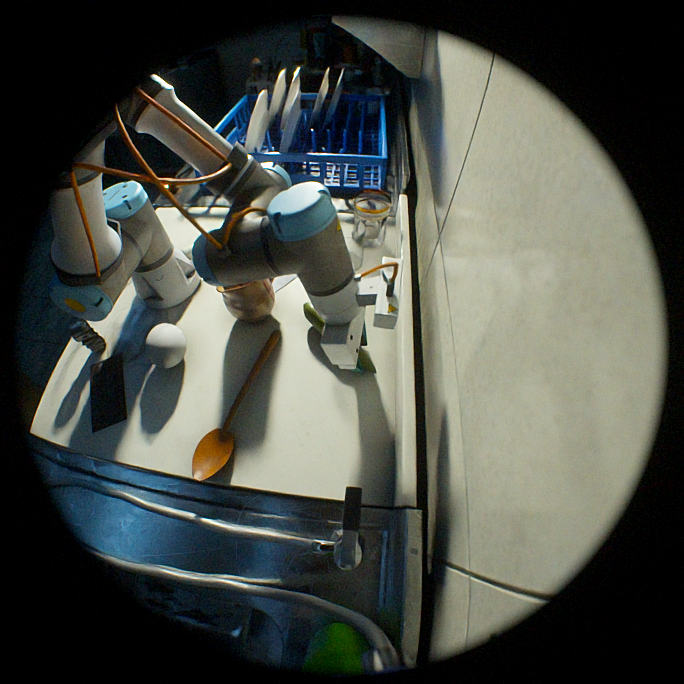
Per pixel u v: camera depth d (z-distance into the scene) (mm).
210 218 678
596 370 115
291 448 406
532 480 151
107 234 318
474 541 207
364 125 961
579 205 129
